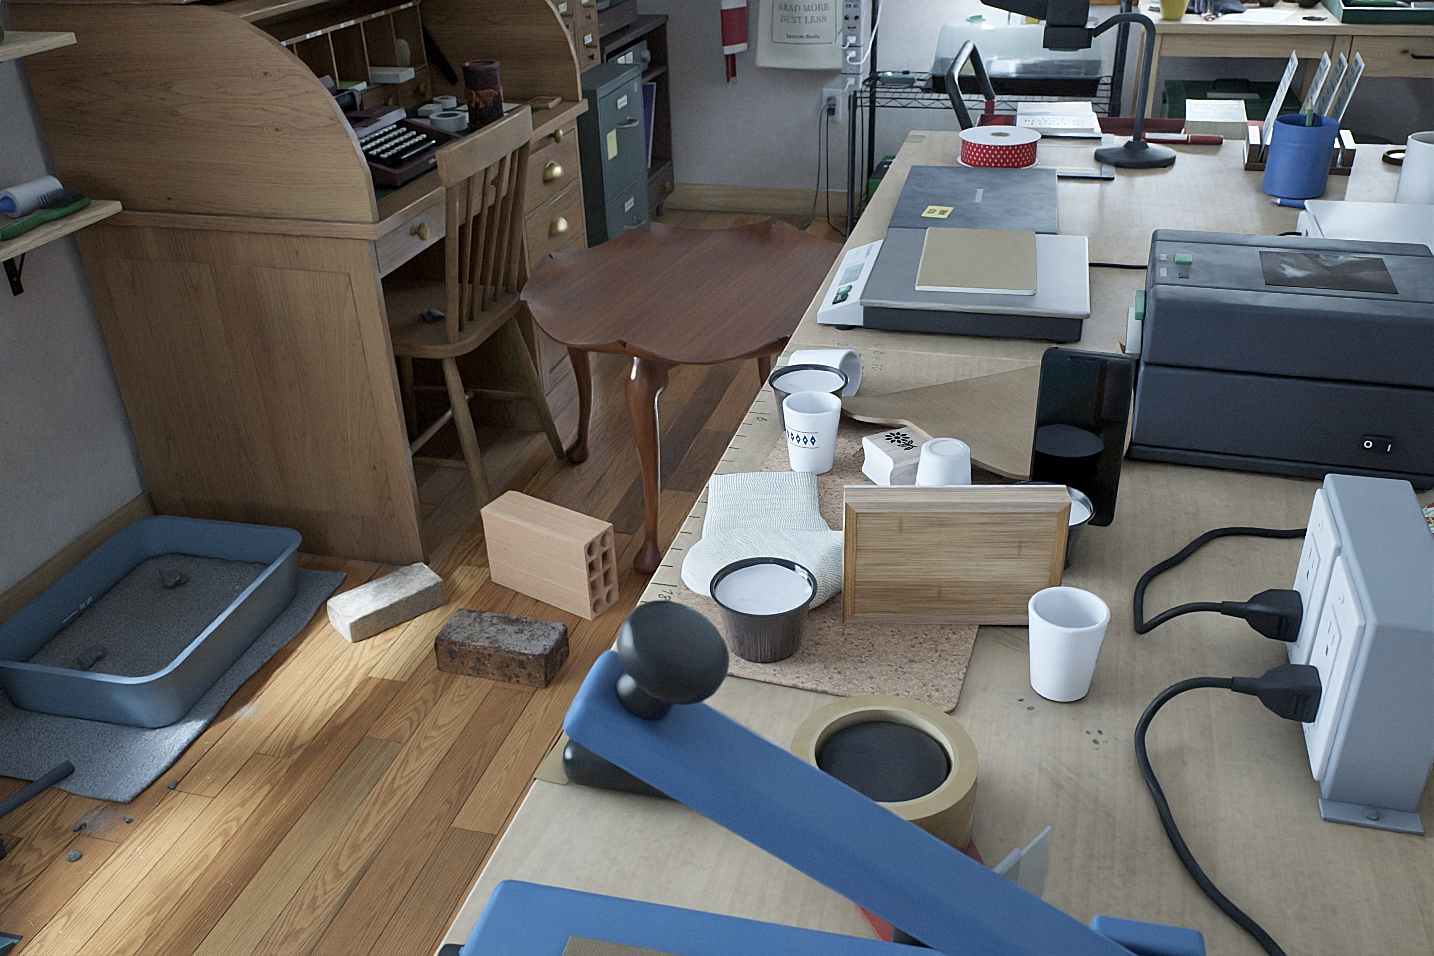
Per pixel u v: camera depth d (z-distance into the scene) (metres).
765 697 0.811
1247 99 3.760
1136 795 0.721
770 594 0.837
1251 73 4.143
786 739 0.774
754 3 4.465
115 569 2.522
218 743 2.161
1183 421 1.042
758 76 4.587
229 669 2.334
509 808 1.997
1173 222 1.663
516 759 2.100
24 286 2.388
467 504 2.877
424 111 3.034
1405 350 0.961
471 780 2.058
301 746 2.147
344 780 2.068
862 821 0.485
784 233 2.952
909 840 0.490
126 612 2.423
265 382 2.505
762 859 0.687
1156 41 3.695
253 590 2.342
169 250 2.413
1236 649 0.840
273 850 1.933
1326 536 0.748
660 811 0.722
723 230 3.018
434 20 3.136
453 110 3.087
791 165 4.716
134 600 2.468
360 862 1.905
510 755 2.109
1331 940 0.627
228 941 1.779
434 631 2.435
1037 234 1.501
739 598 0.834
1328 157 1.714
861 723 0.714
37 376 2.442
